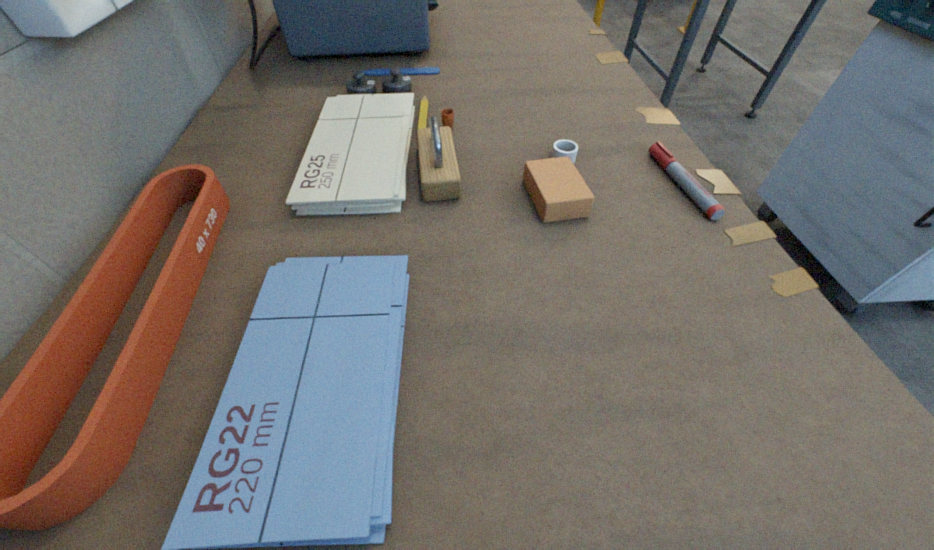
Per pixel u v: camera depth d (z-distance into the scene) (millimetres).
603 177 498
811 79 2515
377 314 346
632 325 355
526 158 528
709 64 2703
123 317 370
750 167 1923
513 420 301
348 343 323
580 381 321
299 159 536
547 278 392
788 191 1468
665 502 264
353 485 254
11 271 373
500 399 312
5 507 236
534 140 556
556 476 275
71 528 262
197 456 288
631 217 448
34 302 390
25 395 285
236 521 243
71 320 323
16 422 279
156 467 284
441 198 468
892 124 1139
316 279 368
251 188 495
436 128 458
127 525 262
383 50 732
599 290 381
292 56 733
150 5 571
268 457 266
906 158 1111
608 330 352
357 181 466
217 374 330
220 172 519
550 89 659
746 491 268
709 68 2662
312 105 636
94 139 465
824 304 366
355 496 250
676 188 481
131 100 522
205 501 250
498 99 638
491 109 617
